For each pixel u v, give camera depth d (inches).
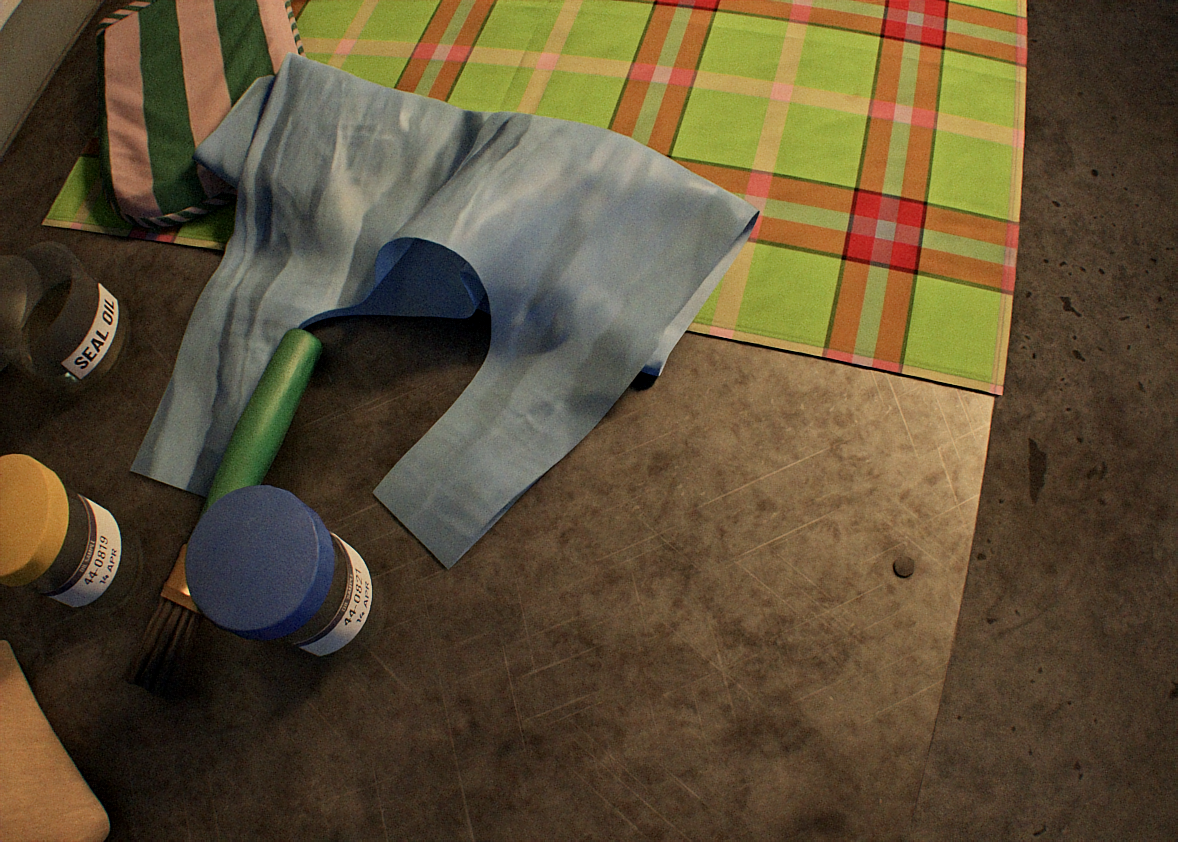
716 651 17.20
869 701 16.47
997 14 21.85
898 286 19.35
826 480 18.11
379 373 20.22
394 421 19.75
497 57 23.11
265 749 17.51
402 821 16.70
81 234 23.13
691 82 22.00
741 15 22.67
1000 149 20.30
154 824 17.14
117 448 20.47
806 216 20.23
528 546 18.40
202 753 17.61
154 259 22.35
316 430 19.92
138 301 21.94
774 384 18.97
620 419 19.12
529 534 18.49
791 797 16.03
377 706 17.59
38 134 25.08
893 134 20.77
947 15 21.98
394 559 18.64
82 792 16.90
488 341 20.15
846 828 15.68
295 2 25.17
